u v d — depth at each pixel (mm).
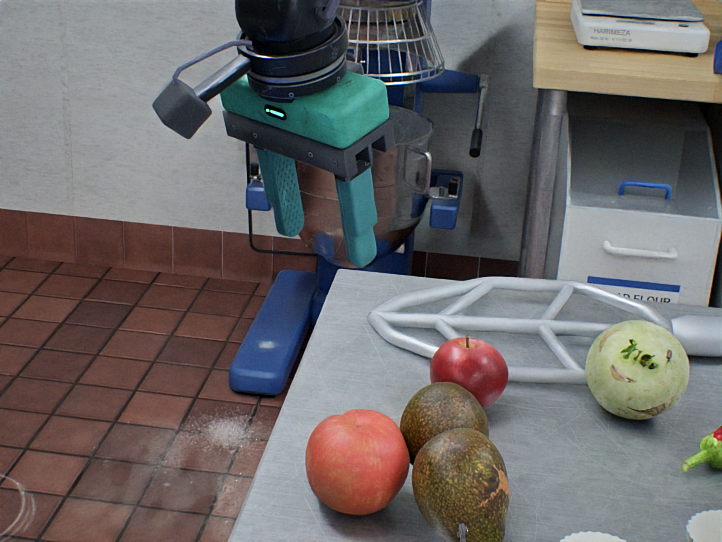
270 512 939
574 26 2667
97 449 2662
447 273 3449
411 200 2732
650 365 1056
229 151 3413
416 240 3430
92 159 3488
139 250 3572
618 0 2708
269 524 924
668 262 2543
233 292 3476
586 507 966
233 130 784
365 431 918
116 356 3074
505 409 1108
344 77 735
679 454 1049
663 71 2415
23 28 3367
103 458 2630
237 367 2889
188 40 3307
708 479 1014
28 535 2357
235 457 2659
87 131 3457
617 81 2385
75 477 2553
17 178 3548
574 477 1007
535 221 2558
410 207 2737
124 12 3305
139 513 2444
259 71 713
